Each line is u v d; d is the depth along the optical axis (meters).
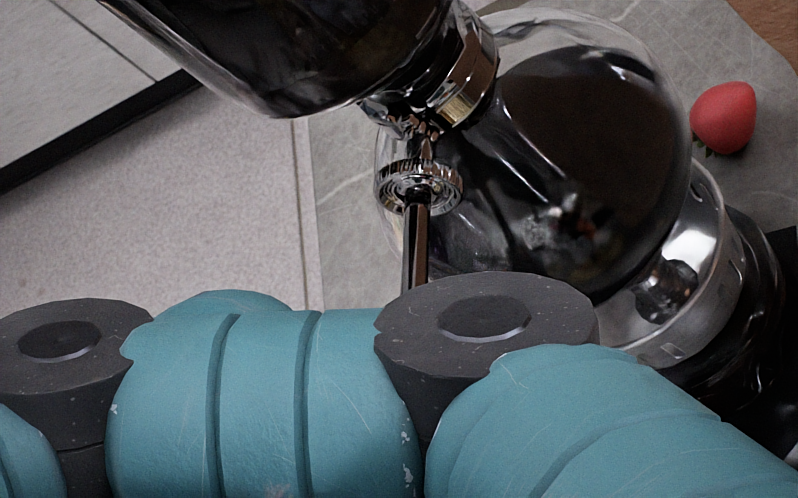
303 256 2.111
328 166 0.786
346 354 0.224
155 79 2.341
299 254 2.113
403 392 0.220
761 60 0.678
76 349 0.231
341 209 0.770
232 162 2.254
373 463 0.220
